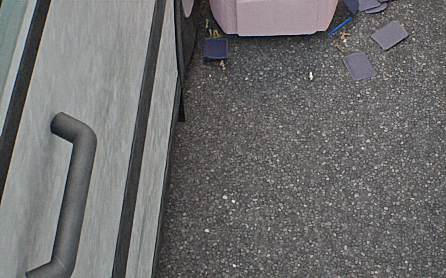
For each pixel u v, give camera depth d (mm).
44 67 804
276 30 2259
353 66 2238
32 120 774
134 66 1286
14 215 732
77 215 777
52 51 829
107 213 1133
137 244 1384
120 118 1195
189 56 2139
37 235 805
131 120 1282
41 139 806
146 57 1385
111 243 1168
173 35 1706
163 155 1643
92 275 1054
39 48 785
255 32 2264
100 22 1037
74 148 817
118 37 1153
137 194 1365
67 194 787
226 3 2222
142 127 1358
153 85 1451
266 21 2232
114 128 1155
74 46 915
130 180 1271
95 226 1061
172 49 1702
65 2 868
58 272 745
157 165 1570
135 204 1324
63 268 747
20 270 754
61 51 863
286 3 2182
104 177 1104
